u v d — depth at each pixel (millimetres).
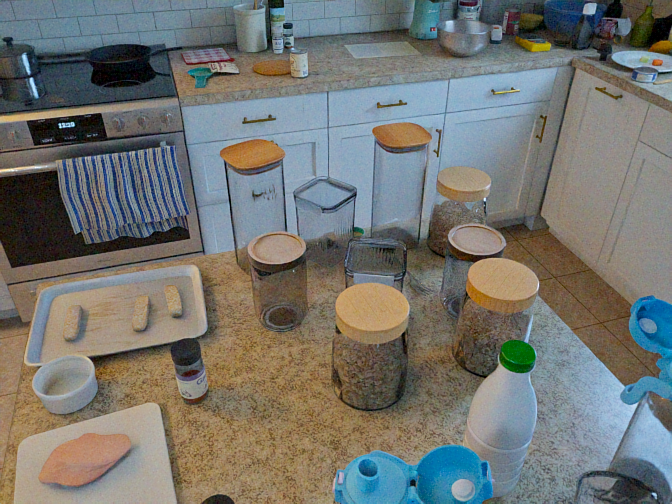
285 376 942
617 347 2285
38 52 2361
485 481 508
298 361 970
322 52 2466
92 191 2016
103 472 770
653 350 698
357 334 801
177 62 2342
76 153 1991
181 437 843
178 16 2447
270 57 2404
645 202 2213
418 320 1056
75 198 2009
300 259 951
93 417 872
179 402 897
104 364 963
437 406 892
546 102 2530
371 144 2384
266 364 964
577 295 2553
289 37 2464
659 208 2153
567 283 2624
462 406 892
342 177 2432
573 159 2568
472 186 1133
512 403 665
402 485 545
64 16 2317
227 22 2521
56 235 2217
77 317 1033
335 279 1156
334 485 553
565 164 2615
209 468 801
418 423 865
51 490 760
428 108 2362
